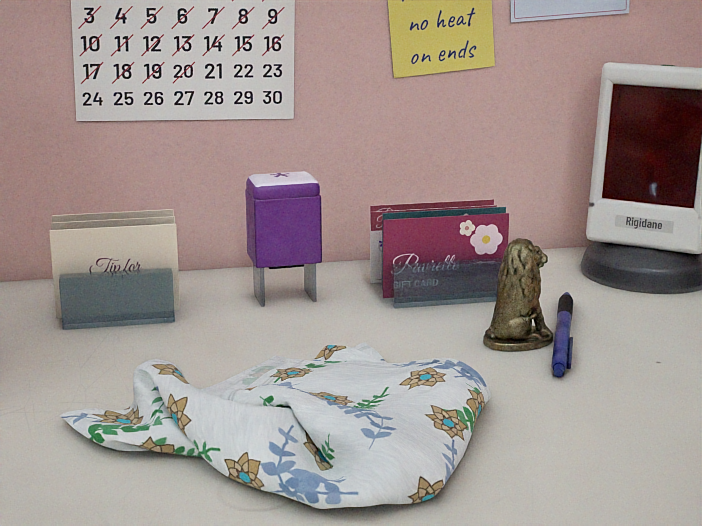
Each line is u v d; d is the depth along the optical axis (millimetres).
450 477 557
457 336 731
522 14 848
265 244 767
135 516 523
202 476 558
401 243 778
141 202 837
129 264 750
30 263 835
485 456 577
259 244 766
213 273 851
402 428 549
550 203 897
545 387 657
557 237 907
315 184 765
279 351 708
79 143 817
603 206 828
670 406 632
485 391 623
